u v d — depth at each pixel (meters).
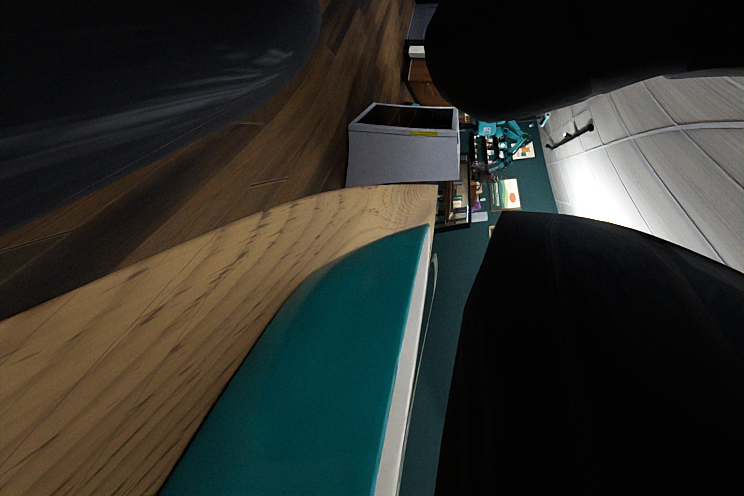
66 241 0.553
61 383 0.090
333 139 1.089
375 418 0.115
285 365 0.127
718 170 1.379
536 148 4.441
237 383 0.129
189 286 0.105
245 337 0.132
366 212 0.216
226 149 0.680
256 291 0.129
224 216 0.723
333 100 1.123
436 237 3.266
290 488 0.113
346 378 0.120
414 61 2.955
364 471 0.111
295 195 0.907
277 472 0.115
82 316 0.088
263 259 0.127
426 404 2.749
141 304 0.097
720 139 1.335
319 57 1.039
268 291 0.135
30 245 0.532
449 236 3.273
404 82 2.815
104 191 0.561
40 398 0.089
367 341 0.124
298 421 0.118
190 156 0.629
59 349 0.088
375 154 1.214
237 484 0.116
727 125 1.295
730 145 1.308
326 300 0.136
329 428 0.116
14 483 0.091
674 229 1.698
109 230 0.582
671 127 1.553
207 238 0.104
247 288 0.125
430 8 3.767
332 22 1.209
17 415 0.087
